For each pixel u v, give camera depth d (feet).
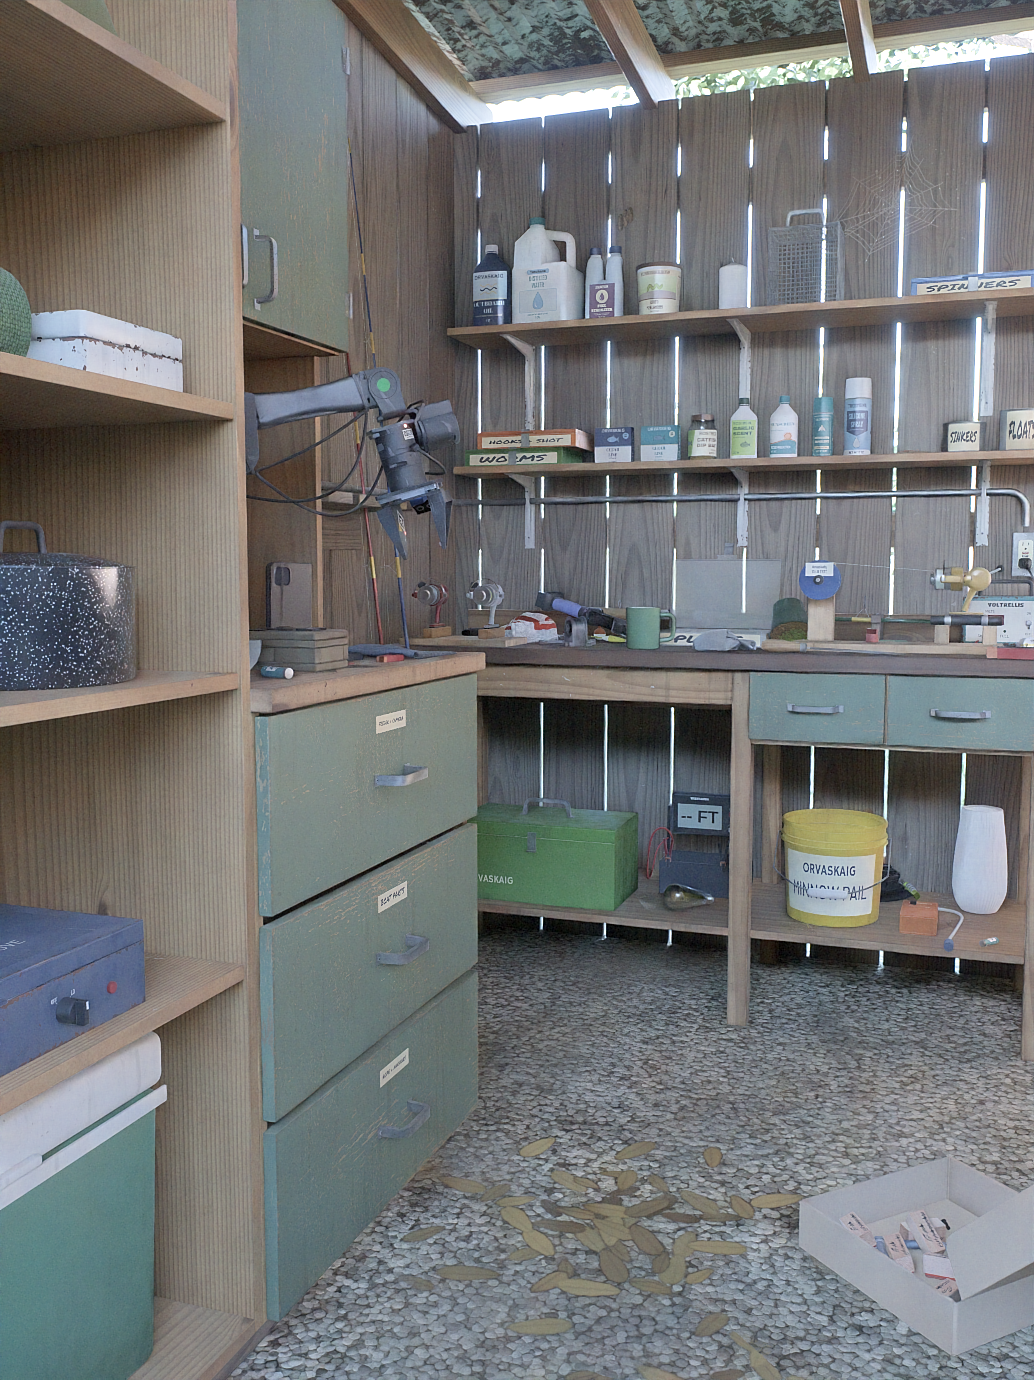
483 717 11.673
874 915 9.634
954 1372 5.380
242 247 5.977
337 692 5.515
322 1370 5.395
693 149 10.829
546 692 9.764
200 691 4.724
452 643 9.961
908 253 10.315
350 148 9.439
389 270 10.373
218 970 4.996
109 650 4.411
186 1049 5.216
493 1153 7.398
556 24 10.753
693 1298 5.927
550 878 10.135
